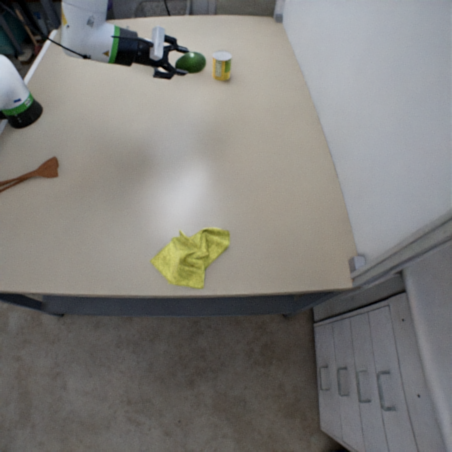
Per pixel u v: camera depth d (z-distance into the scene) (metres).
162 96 1.025
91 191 0.830
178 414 1.170
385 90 0.573
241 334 1.344
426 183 0.472
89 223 0.782
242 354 1.301
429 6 0.434
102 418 1.146
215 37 1.238
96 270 0.721
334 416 0.949
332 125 0.879
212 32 1.262
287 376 1.253
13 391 1.175
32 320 1.335
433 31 0.427
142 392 1.210
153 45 0.636
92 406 1.168
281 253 0.752
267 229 0.782
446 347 0.506
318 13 0.885
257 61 1.145
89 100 1.023
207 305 1.177
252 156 0.895
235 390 1.225
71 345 1.291
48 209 0.801
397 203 0.567
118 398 1.191
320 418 1.076
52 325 1.330
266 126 0.958
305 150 0.913
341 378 0.930
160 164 0.876
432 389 0.481
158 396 1.204
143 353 1.292
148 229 0.777
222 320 1.373
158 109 0.991
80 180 0.849
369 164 0.675
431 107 0.444
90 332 1.326
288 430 1.140
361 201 0.727
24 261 0.725
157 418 1.159
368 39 0.614
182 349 1.307
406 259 0.492
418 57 0.463
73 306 1.156
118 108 0.996
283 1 1.254
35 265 0.721
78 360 1.260
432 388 0.482
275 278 0.721
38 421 1.124
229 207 0.811
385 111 0.583
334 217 0.803
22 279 0.702
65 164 0.878
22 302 1.014
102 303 1.167
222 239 0.749
